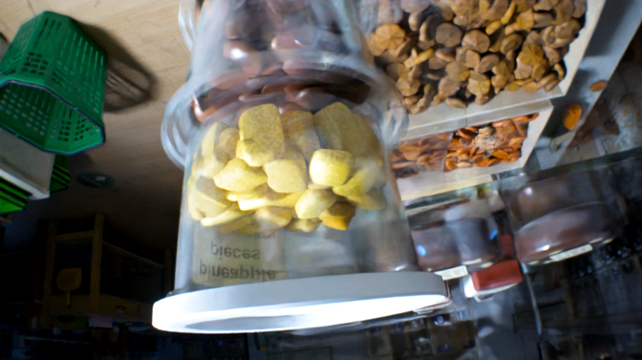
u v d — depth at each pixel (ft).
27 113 4.457
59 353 16.128
